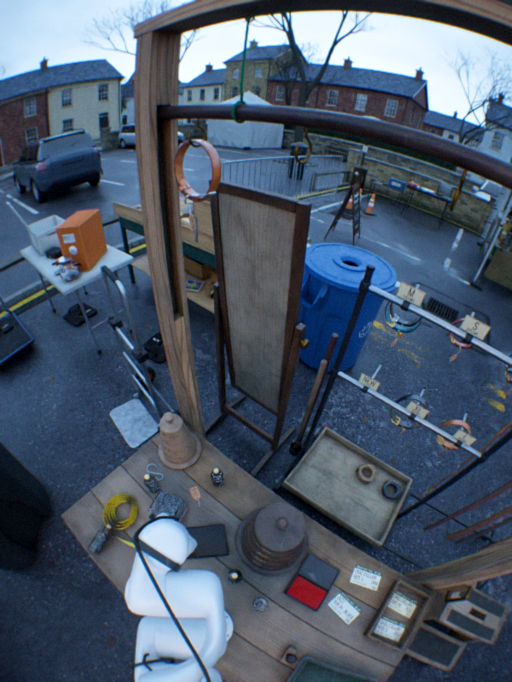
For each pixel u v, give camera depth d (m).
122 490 0.829
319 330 2.091
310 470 1.614
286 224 0.828
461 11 0.100
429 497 1.184
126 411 1.896
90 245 1.785
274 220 0.845
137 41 0.286
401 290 0.807
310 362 2.343
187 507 0.827
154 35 0.273
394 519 1.370
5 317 2.216
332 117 0.262
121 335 1.466
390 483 1.546
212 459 0.959
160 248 0.565
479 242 5.869
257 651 0.537
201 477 0.906
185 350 0.809
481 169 0.208
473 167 0.212
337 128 0.268
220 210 0.950
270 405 1.645
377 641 0.547
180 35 0.303
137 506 0.799
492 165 0.198
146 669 0.284
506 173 0.194
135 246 3.665
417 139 0.228
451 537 1.252
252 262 1.021
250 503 0.863
